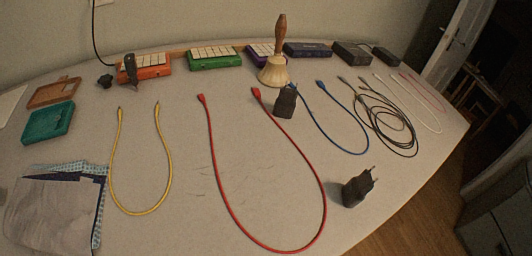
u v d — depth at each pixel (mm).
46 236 136
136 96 363
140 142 292
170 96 379
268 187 282
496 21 2100
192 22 529
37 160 210
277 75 442
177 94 386
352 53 613
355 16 754
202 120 349
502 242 556
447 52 767
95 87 361
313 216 260
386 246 913
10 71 276
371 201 288
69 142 255
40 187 174
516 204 514
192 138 318
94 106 323
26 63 307
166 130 319
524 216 437
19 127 233
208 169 285
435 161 380
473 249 772
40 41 305
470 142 1889
